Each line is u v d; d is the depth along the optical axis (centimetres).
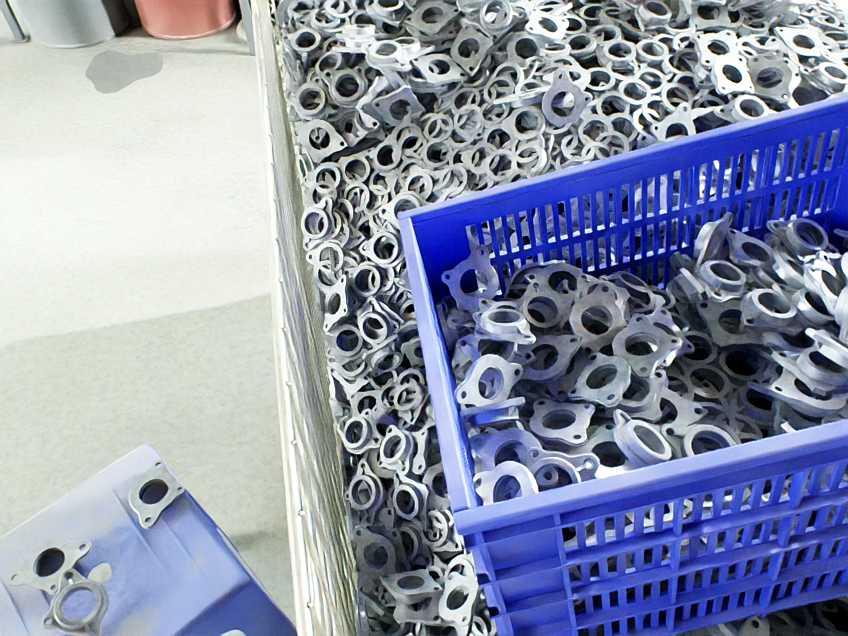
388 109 102.3
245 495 134.5
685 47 103.0
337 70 103.9
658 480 46.1
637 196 94.7
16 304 168.0
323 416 92.9
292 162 122.7
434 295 85.1
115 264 177.4
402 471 93.2
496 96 98.8
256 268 176.6
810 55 101.0
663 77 96.8
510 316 75.4
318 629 38.0
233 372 154.4
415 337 101.2
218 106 227.1
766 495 60.7
